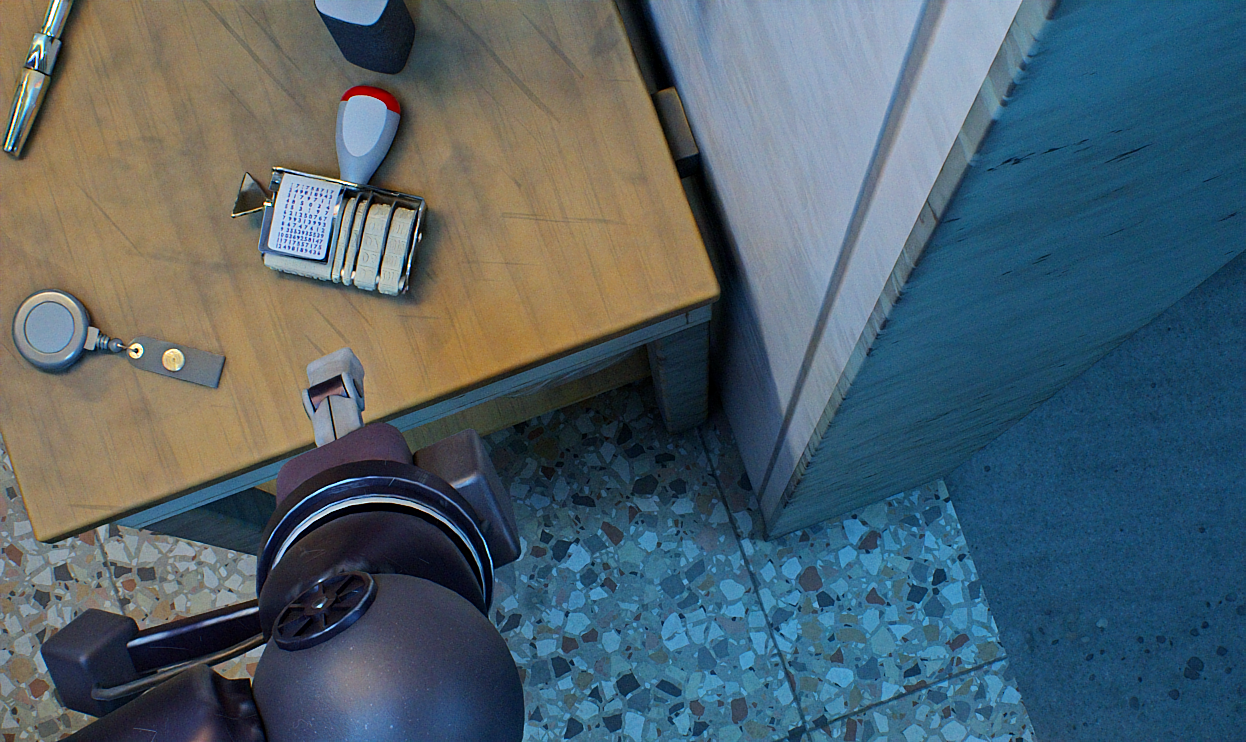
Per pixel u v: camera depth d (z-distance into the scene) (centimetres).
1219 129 52.8
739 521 192.4
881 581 191.9
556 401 177.3
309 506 84.2
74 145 118.5
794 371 110.2
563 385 177.4
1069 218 58.8
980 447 164.5
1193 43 41.1
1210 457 192.3
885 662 191.3
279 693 75.6
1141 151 51.8
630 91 118.3
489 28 118.6
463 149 118.1
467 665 75.7
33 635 192.5
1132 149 51.0
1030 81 39.2
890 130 56.9
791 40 69.2
